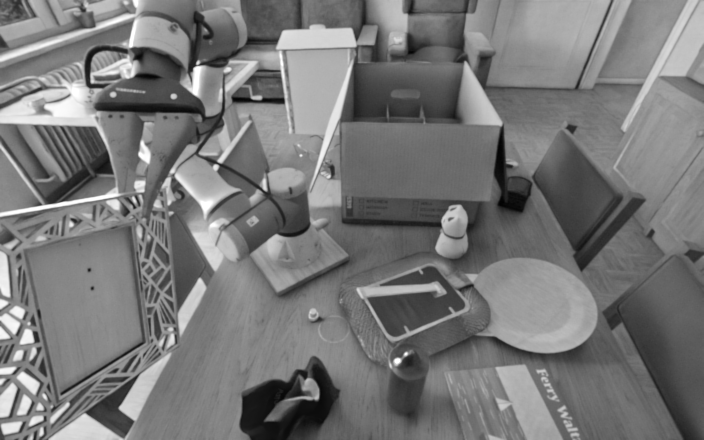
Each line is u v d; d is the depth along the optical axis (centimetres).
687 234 167.0
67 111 170.8
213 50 55.2
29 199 218.4
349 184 78.8
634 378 61.1
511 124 309.3
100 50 38.2
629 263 181.2
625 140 214.5
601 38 338.1
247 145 113.2
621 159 217.9
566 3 323.2
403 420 56.8
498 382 60.4
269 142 294.0
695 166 165.0
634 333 72.8
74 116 165.9
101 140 252.3
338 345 67.3
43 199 198.5
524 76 368.5
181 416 58.1
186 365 64.9
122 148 37.4
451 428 55.7
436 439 54.6
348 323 71.0
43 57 221.3
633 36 350.3
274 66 327.6
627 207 80.5
